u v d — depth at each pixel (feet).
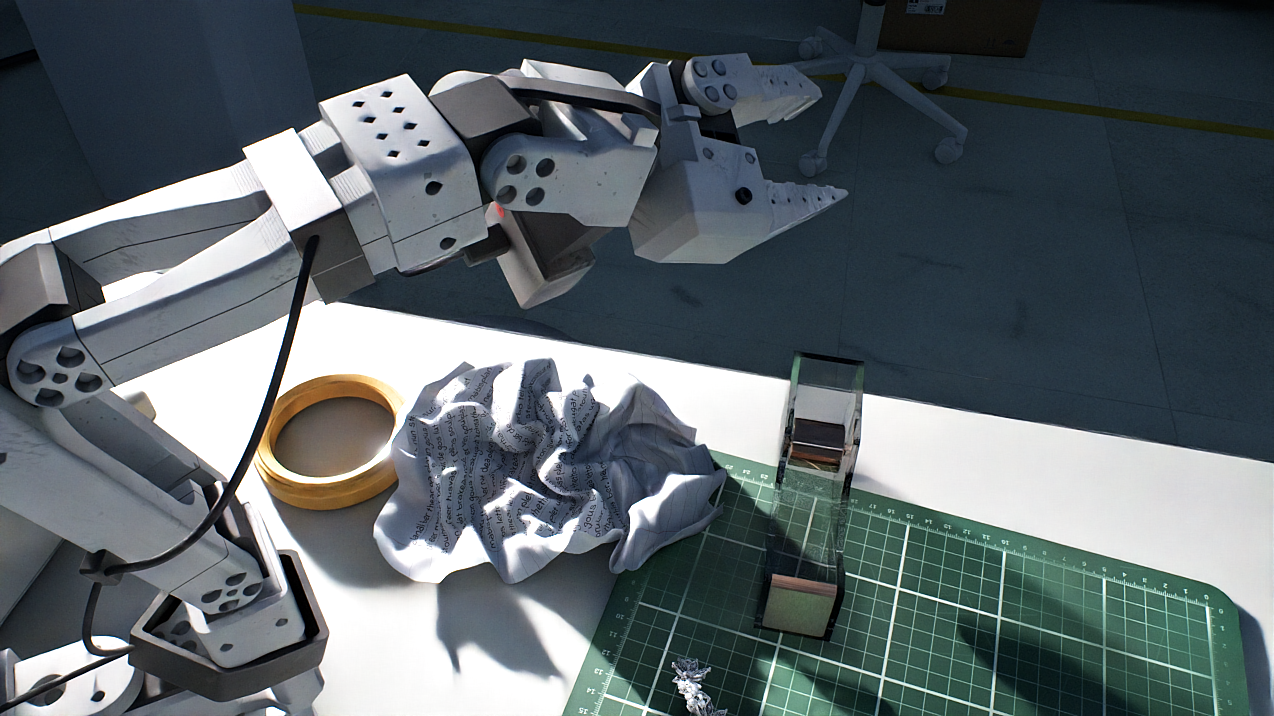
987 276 6.471
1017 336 6.068
